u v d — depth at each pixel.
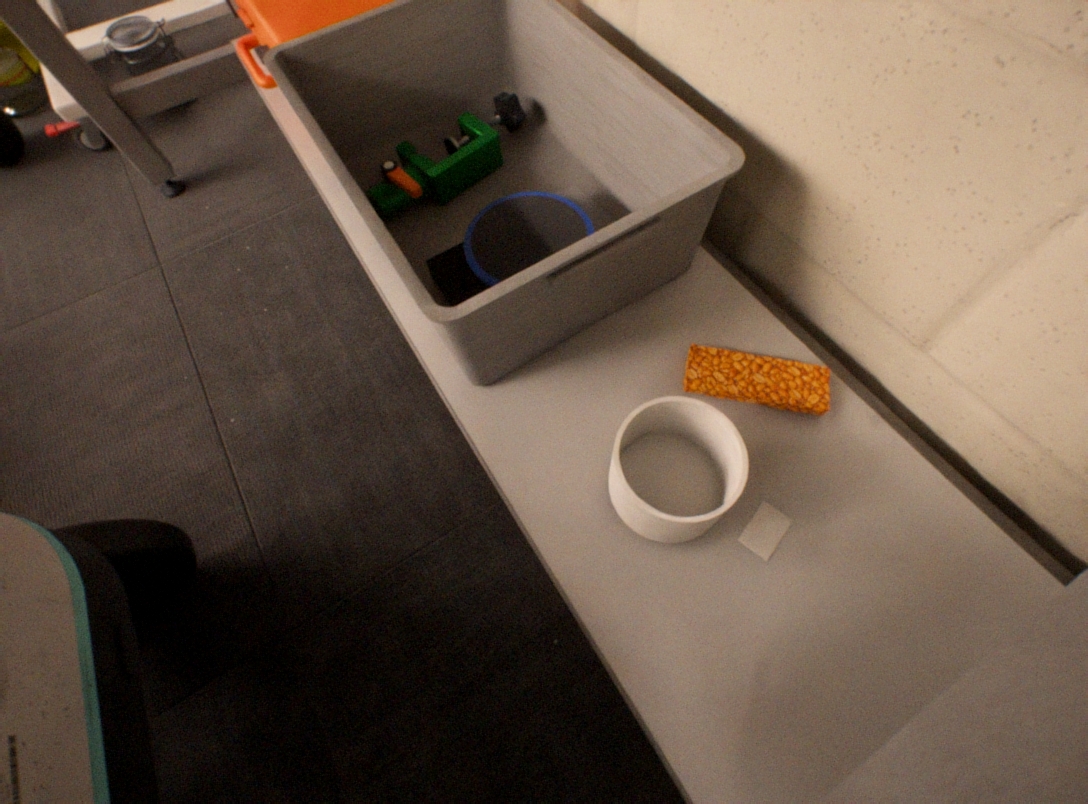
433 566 0.574
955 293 0.382
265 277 0.781
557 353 0.483
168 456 0.653
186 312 0.758
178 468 0.644
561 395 0.462
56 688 0.302
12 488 0.644
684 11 0.466
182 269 0.798
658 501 0.398
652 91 0.448
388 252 0.378
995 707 0.178
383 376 0.690
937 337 0.415
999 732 0.165
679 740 0.341
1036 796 0.134
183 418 0.677
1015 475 0.415
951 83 0.321
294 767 0.495
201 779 0.495
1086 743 0.140
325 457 0.641
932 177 0.356
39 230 0.852
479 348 0.407
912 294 0.411
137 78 0.756
